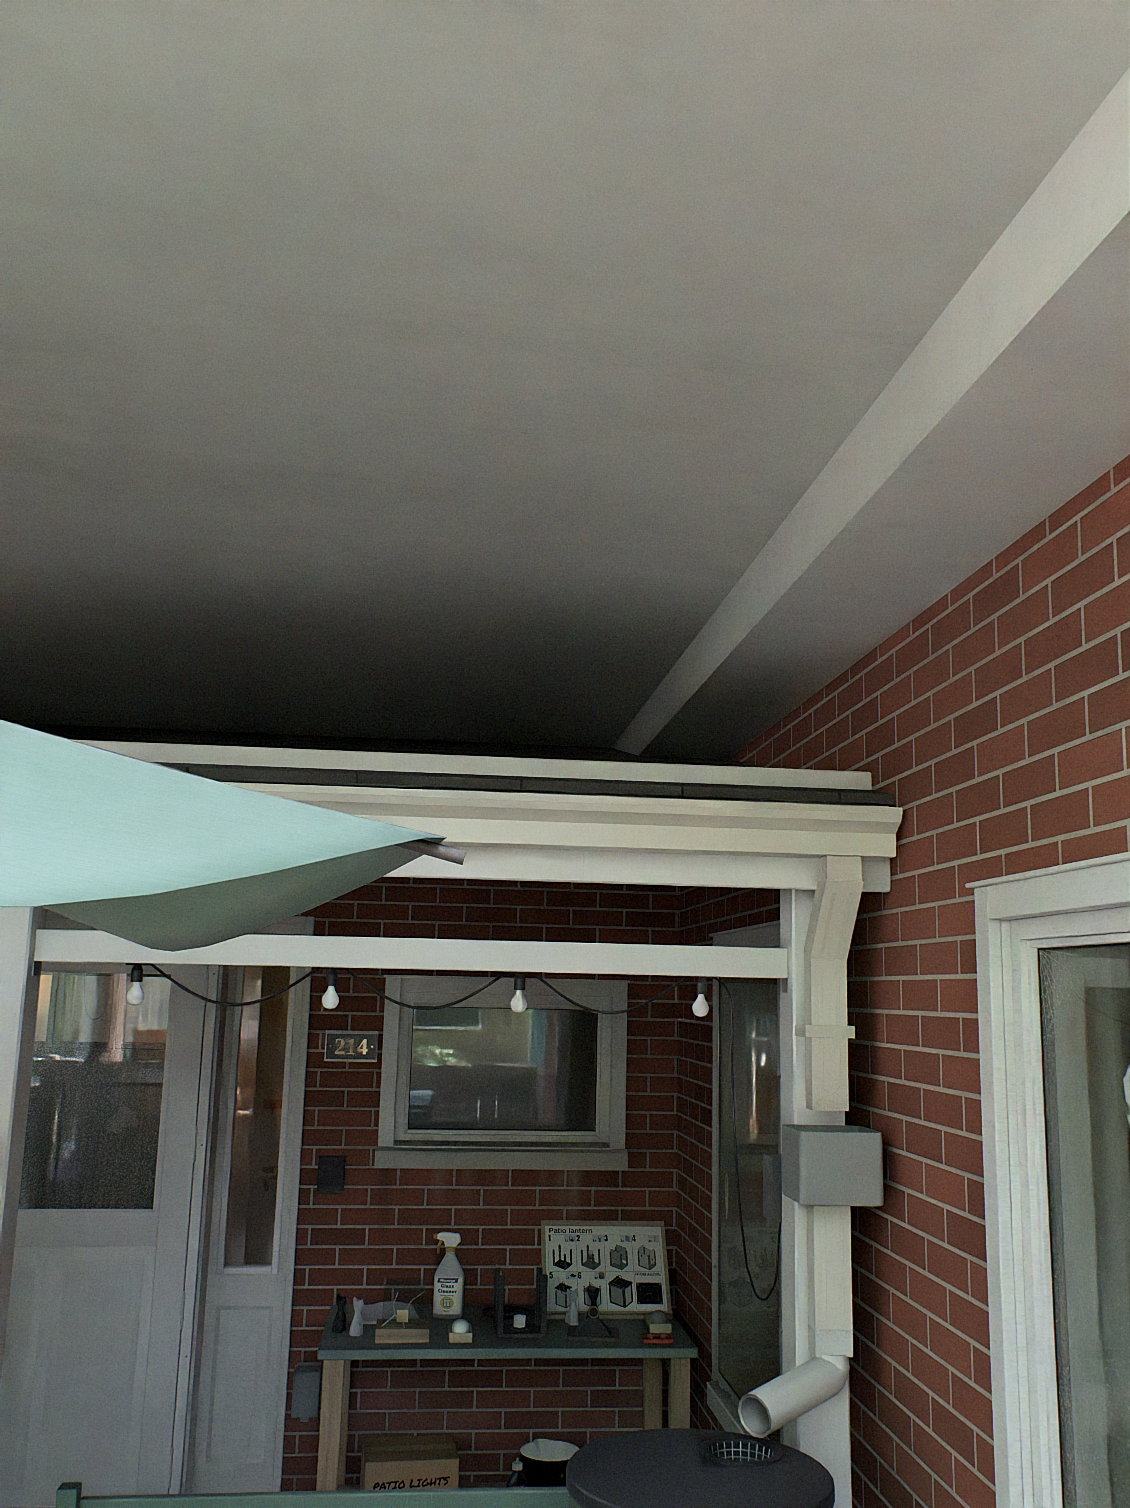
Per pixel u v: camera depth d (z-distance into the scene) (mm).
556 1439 4795
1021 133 1436
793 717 3613
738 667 3161
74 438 2290
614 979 5090
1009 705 2253
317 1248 4818
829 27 1287
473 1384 4797
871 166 1496
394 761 2839
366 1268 4824
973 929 2365
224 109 1426
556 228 1628
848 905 2739
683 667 3606
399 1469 4335
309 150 1490
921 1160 2569
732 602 3030
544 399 2093
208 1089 4838
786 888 2772
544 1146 4921
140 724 4791
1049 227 1494
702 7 1264
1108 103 1373
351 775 2689
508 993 5018
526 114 1420
